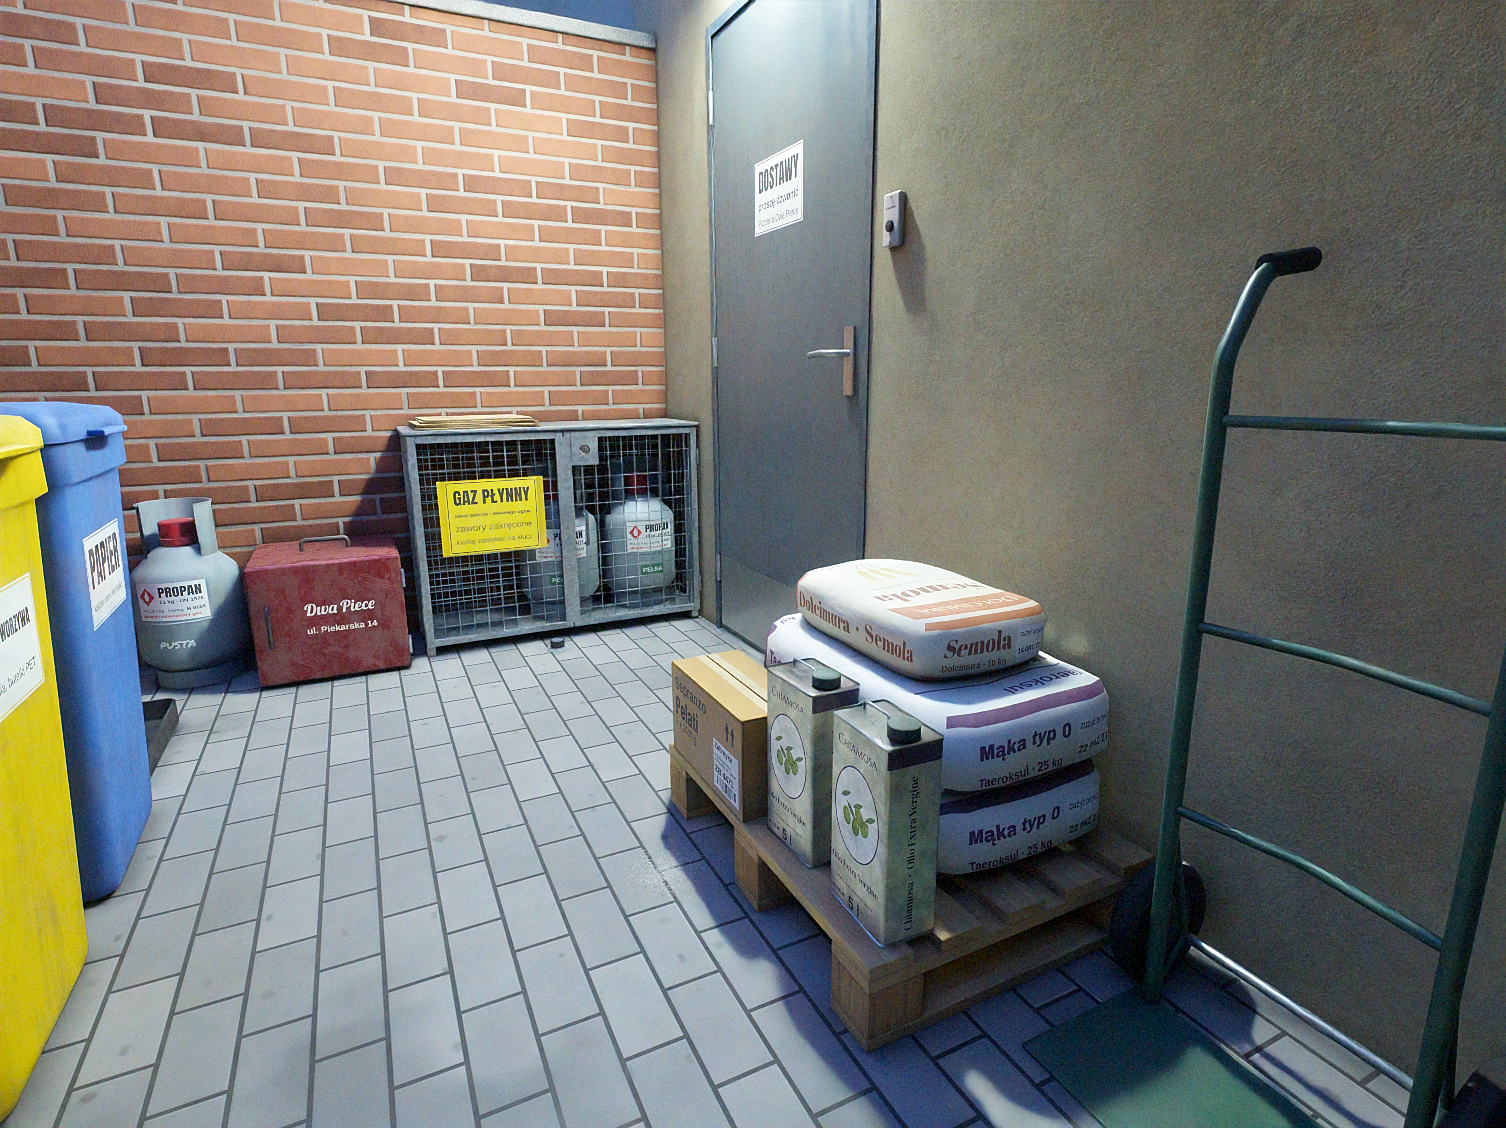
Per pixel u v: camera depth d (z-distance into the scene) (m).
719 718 1.531
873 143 1.914
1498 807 0.810
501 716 2.306
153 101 2.443
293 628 2.497
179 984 1.290
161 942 1.387
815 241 2.199
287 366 2.734
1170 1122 1.033
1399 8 0.968
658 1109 1.064
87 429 1.423
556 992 1.268
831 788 1.329
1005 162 1.553
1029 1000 1.245
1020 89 1.501
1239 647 1.233
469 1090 1.094
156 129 2.459
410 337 2.886
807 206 2.217
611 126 3.054
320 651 2.544
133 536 2.634
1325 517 1.103
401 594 2.621
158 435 2.611
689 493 3.132
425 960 1.339
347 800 1.851
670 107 2.995
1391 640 1.047
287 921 1.438
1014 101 1.517
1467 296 0.939
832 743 1.311
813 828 1.327
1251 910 1.261
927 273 1.792
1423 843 1.039
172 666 2.492
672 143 3.014
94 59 2.364
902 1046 1.161
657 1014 1.222
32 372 2.440
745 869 1.483
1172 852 1.164
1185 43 1.209
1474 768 0.981
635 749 2.095
